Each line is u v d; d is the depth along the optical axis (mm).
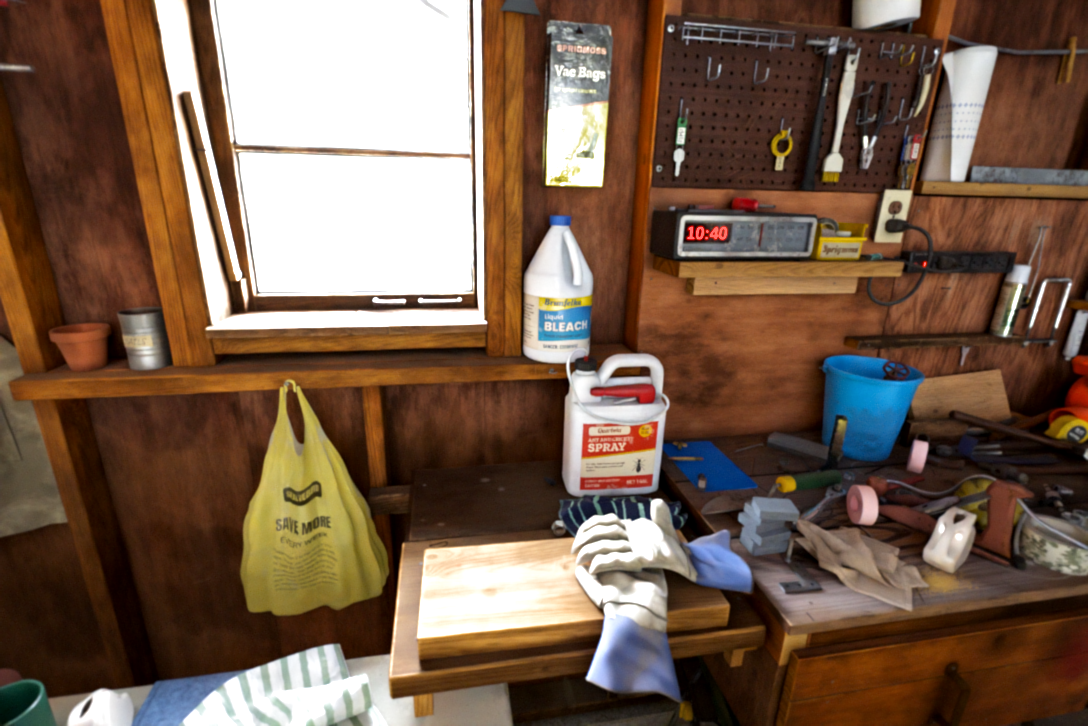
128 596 1218
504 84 983
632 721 1512
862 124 1107
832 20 1138
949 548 827
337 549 1074
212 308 1021
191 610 1292
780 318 1229
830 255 1082
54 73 925
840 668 764
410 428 1250
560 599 759
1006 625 813
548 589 778
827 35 1054
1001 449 1194
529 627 711
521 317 1216
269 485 1048
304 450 1052
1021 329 1370
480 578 798
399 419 1238
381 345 1088
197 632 1313
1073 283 1354
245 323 1046
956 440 1268
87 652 1276
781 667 773
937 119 1204
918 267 1112
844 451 1199
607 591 735
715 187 1108
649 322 1172
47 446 1030
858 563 814
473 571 812
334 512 1076
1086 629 845
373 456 1161
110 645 1185
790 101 1081
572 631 725
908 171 1134
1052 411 1322
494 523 996
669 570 824
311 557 1069
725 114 1158
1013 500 837
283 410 1028
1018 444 1213
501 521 1003
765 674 802
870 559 812
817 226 1070
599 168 1113
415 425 1250
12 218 925
